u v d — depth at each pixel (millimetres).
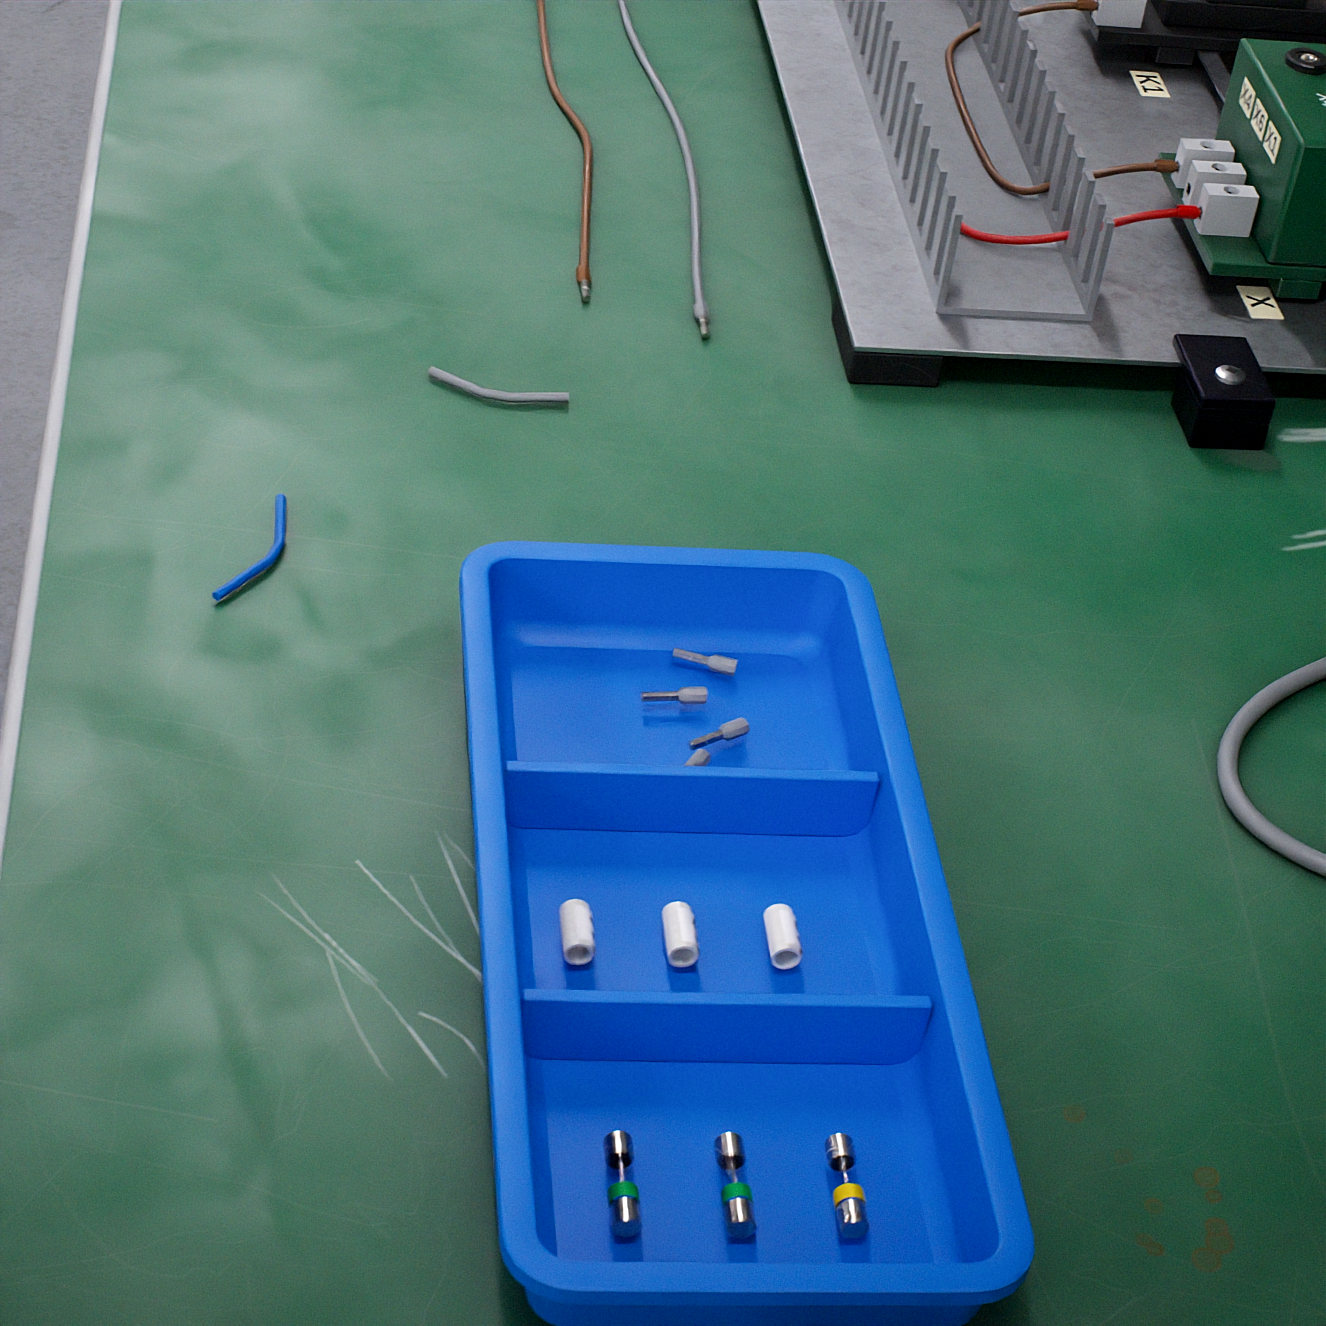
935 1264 463
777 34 860
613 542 657
